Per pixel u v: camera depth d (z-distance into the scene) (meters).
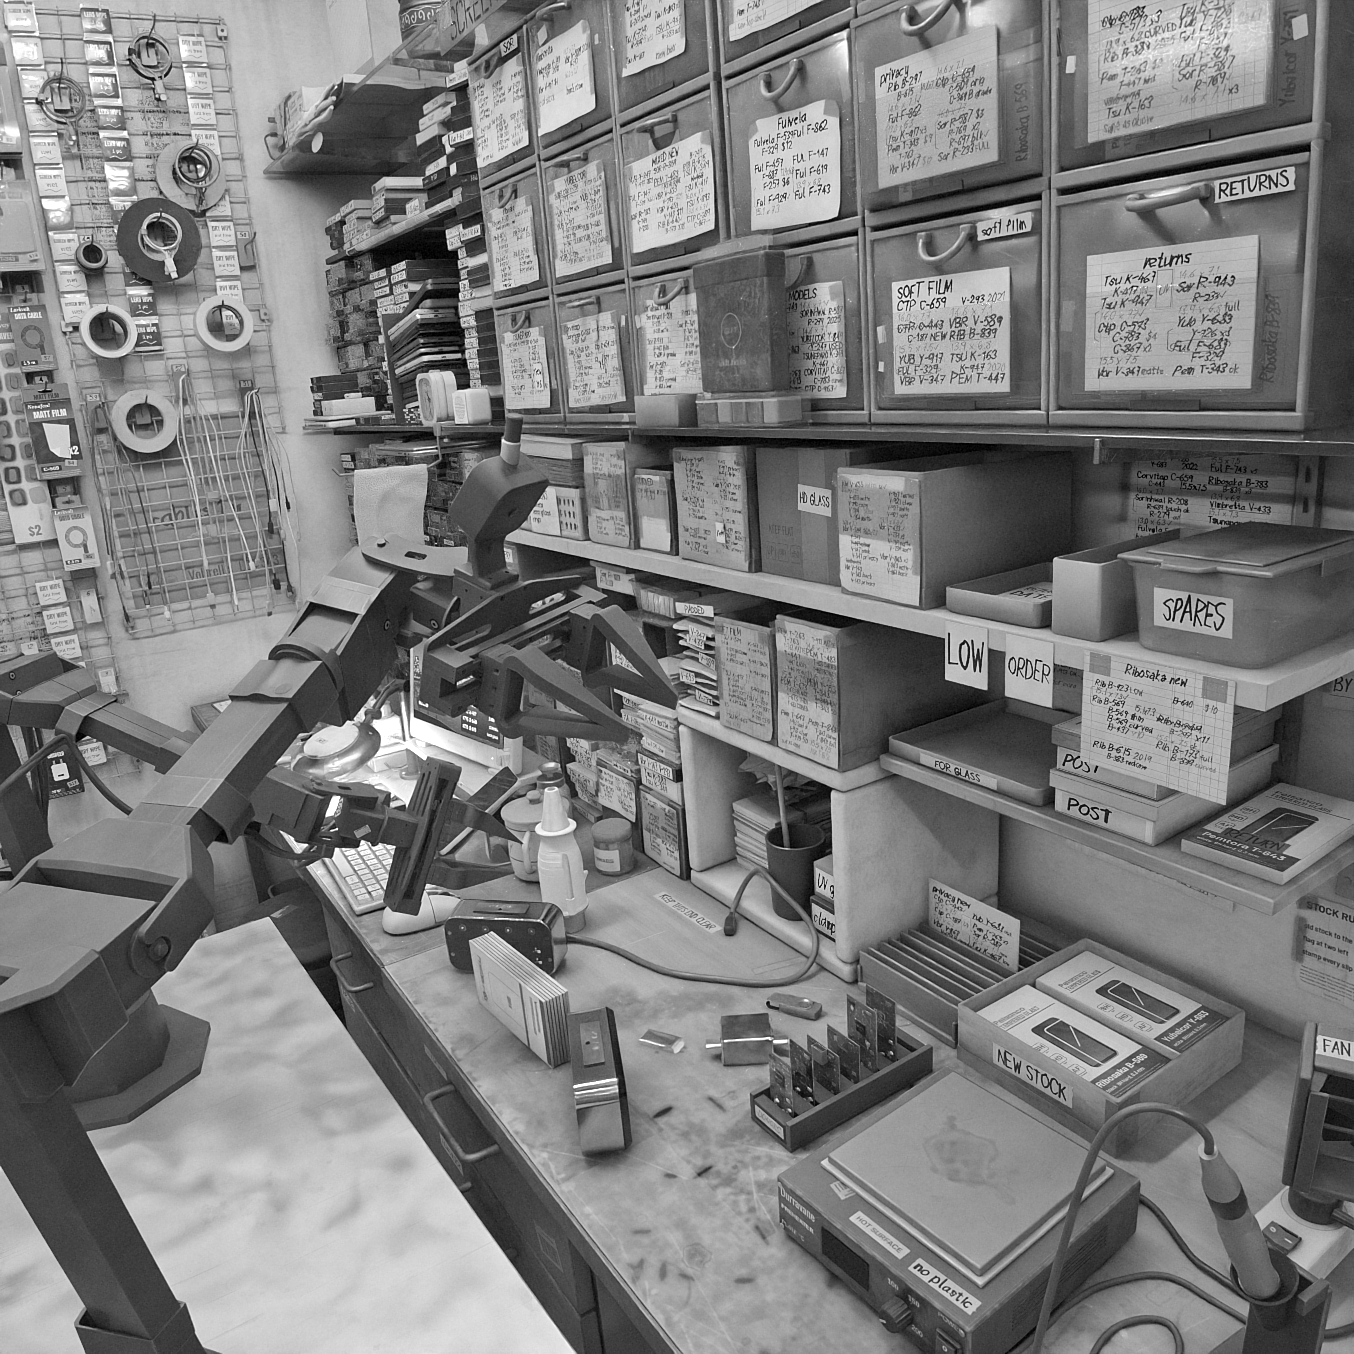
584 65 1.182
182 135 2.149
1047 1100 0.911
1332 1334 0.675
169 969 0.462
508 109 1.363
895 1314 0.690
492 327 1.600
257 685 0.592
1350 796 0.892
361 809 0.977
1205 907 1.038
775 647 1.122
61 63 1.875
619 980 1.180
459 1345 0.738
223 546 2.366
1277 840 0.802
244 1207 0.882
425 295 1.766
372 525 1.703
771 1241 0.807
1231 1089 0.925
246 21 2.169
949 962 1.090
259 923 1.374
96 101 2.034
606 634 0.657
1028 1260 0.700
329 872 1.499
